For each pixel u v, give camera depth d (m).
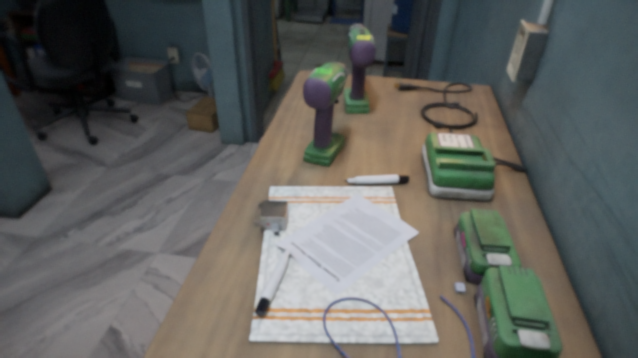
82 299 1.728
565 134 0.761
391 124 1.085
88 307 1.697
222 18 2.271
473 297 0.643
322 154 0.906
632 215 0.545
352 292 0.639
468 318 0.612
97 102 3.178
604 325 0.579
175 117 3.017
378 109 1.153
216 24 2.295
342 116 1.115
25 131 2.087
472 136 0.929
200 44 3.123
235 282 0.655
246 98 2.582
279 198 0.820
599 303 0.596
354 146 0.993
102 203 2.224
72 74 2.482
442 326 0.600
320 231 0.746
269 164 0.923
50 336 1.590
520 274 0.576
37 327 1.620
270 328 0.586
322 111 0.876
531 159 0.909
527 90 0.983
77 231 2.049
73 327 1.623
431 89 1.252
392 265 0.686
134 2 3.020
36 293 1.748
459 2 2.092
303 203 0.810
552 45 0.867
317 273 0.667
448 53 2.241
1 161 1.973
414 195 0.845
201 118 2.796
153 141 2.743
